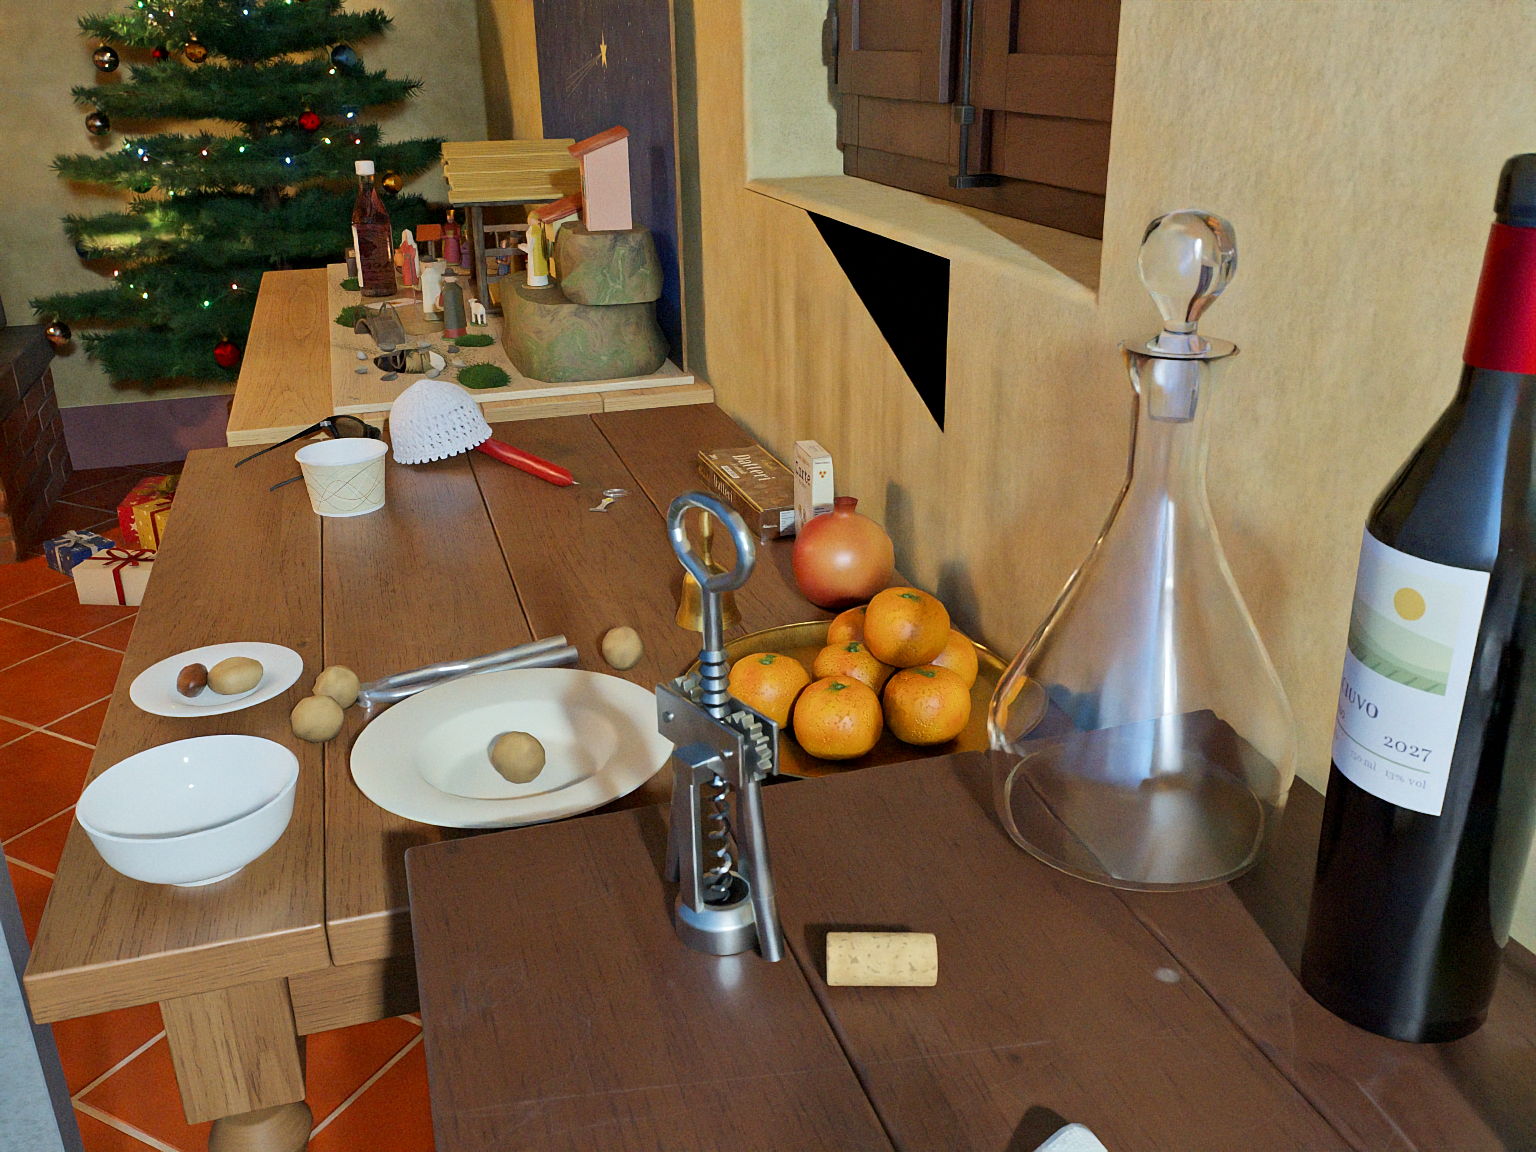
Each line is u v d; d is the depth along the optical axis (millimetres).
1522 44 539
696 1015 535
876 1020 530
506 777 863
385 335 2076
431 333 2154
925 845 644
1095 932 580
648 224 1971
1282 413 709
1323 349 673
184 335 3096
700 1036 524
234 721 964
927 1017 532
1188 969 559
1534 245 419
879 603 917
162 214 3191
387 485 1466
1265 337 714
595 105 2245
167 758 823
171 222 3203
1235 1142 470
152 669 1009
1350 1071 501
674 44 1717
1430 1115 480
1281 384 707
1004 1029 525
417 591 1184
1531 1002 535
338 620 1128
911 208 1306
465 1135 478
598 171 1816
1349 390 658
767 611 1132
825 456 1209
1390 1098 488
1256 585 749
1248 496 745
